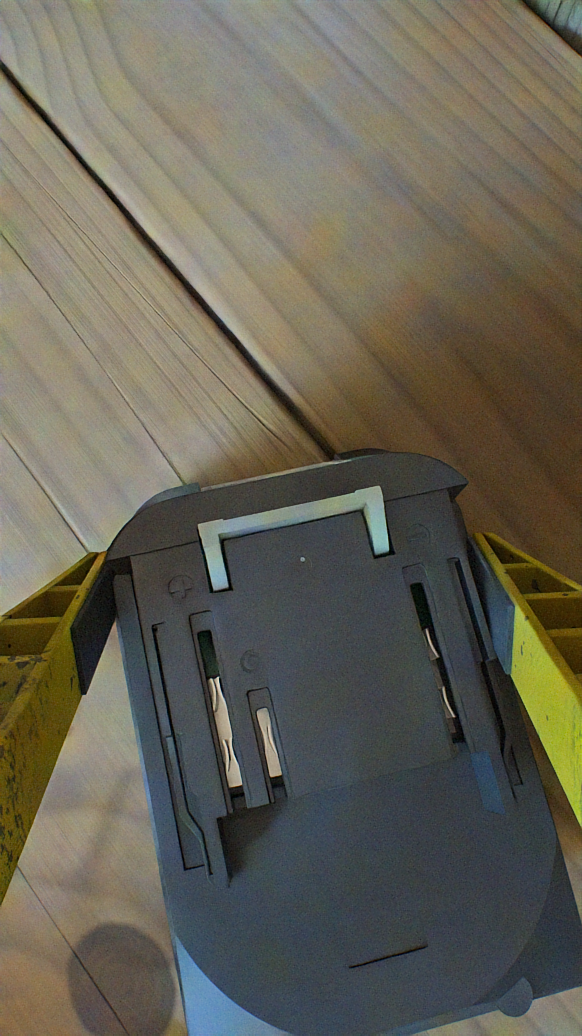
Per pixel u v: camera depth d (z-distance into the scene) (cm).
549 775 19.9
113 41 25.5
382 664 14.2
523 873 14.6
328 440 22.2
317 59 25.6
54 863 18.9
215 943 14.1
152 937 18.6
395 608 14.4
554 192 24.6
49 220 23.6
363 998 13.9
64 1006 18.1
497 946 14.3
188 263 23.4
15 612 13.7
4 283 23.0
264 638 14.2
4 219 23.6
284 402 23.1
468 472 22.0
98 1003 18.2
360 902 14.4
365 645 14.2
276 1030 13.8
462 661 14.2
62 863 18.9
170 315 22.9
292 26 25.9
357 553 14.7
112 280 23.2
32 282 23.0
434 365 22.8
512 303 23.5
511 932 14.3
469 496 21.8
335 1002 13.9
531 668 12.4
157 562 14.5
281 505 14.8
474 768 15.0
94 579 15.0
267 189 24.2
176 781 13.8
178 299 23.1
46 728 11.8
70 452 21.7
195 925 14.2
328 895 14.4
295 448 22.0
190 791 14.8
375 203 24.2
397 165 24.6
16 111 24.6
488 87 25.6
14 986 18.2
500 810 13.9
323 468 15.1
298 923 14.2
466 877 14.5
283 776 13.7
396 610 14.4
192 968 14.0
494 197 24.5
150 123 24.7
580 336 23.3
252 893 14.3
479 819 14.8
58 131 25.0
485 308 23.4
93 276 23.2
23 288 23.0
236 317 23.0
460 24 26.2
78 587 14.6
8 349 22.5
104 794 19.4
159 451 21.8
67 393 22.2
